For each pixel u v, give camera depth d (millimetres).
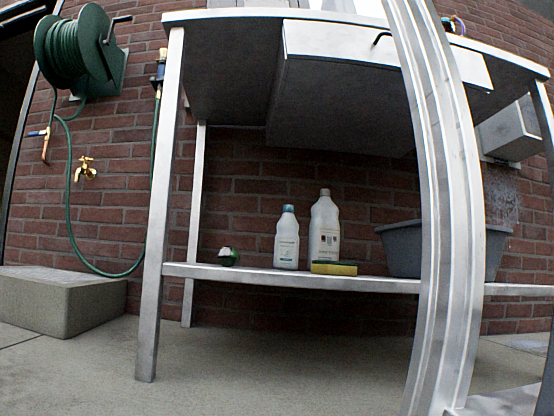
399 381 478
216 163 1084
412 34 170
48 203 1250
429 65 159
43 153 1215
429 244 176
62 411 357
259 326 987
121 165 1177
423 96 180
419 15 162
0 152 3052
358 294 910
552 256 654
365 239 923
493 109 519
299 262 975
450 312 144
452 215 150
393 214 901
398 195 901
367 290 435
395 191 905
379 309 885
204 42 612
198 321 1042
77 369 519
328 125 736
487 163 793
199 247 1070
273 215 1017
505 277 736
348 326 909
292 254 755
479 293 139
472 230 146
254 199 1037
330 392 466
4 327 695
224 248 664
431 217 174
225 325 1018
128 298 1114
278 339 872
